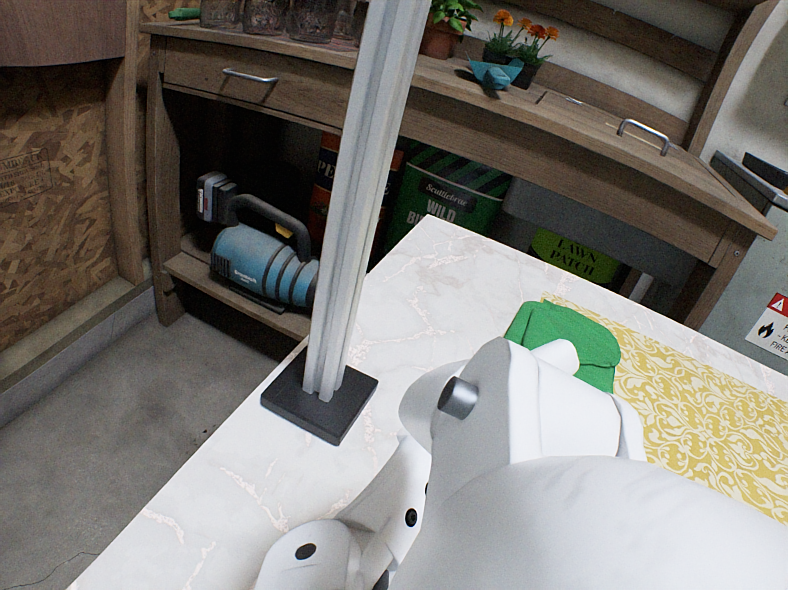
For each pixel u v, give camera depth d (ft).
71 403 3.102
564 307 1.513
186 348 4.020
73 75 2.563
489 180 3.725
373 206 0.716
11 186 2.454
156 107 2.916
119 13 2.431
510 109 2.046
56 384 3.154
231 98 2.662
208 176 3.376
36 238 2.810
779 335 2.411
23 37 1.979
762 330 2.452
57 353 3.086
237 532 0.679
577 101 3.175
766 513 0.909
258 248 3.409
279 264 3.376
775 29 2.608
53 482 2.526
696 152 3.034
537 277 1.677
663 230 2.078
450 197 3.857
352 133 0.626
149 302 4.155
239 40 2.362
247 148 4.874
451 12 3.087
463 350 1.234
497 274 1.622
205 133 4.335
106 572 0.545
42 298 3.050
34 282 2.920
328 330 0.848
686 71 2.938
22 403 2.828
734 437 1.139
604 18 3.010
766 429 1.201
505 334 1.288
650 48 2.976
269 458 0.826
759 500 0.941
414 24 0.535
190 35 2.452
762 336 2.469
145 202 3.941
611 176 2.068
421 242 1.685
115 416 3.173
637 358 1.384
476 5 3.059
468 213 3.840
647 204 2.055
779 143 2.924
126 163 3.179
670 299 3.354
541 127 2.032
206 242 4.184
